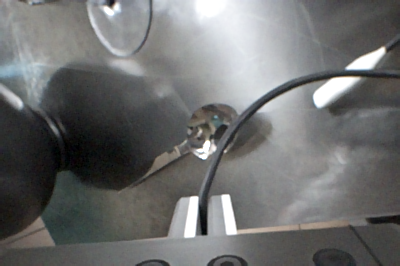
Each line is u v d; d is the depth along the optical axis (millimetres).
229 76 226
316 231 70
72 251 67
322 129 208
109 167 348
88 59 293
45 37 311
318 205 234
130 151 318
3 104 285
